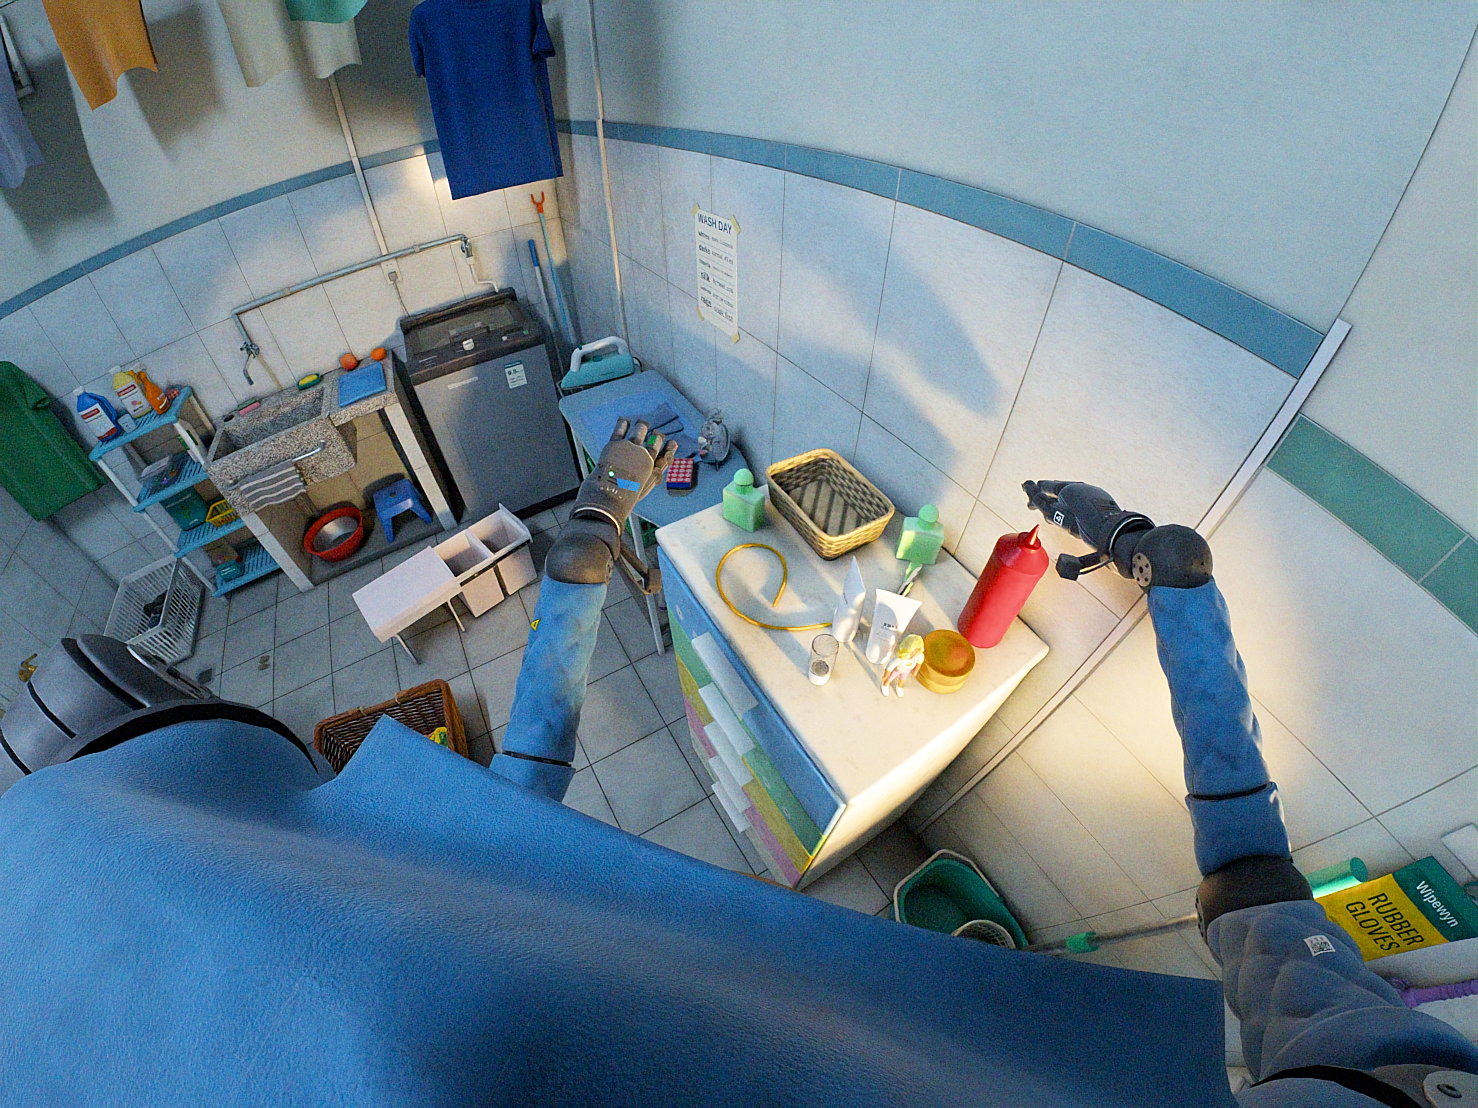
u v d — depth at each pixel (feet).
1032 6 1.378
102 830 0.214
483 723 5.909
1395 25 0.591
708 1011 0.217
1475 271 0.703
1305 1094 0.241
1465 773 0.983
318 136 4.876
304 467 6.096
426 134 5.611
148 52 2.716
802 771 2.458
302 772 0.497
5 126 2.122
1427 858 1.046
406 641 6.665
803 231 3.055
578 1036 0.183
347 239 5.878
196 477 5.673
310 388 6.498
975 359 2.404
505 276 7.520
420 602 5.938
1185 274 1.426
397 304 6.847
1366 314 1.004
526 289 7.845
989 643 2.573
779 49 2.491
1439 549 0.992
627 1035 0.188
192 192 4.351
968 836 4.169
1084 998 0.348
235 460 5.448
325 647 6.533
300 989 0.175
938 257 2.319
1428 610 1.055
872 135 2.308
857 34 2.048
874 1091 0.181
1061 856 3.150
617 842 0.459
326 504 8.046
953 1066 0.244
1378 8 0.601
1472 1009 0.879
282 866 0.247
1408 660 1.138
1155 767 2.274
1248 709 1.070
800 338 3.572
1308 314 1.150
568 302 8.385
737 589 2.886
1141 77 1.235
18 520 4.416
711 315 4.529
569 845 0.452
